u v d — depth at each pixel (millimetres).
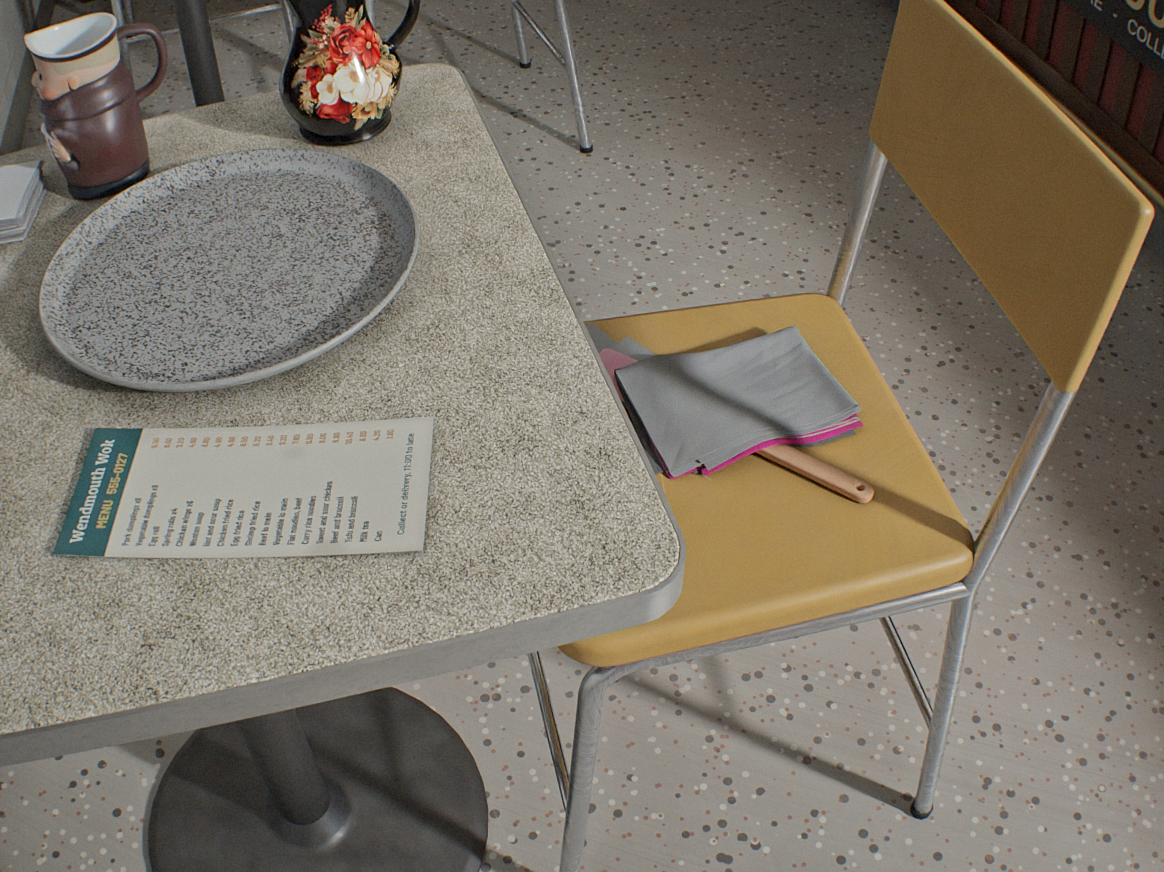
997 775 1276
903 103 954
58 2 2999
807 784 1286
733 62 2512
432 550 600
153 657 554
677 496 966
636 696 1381
